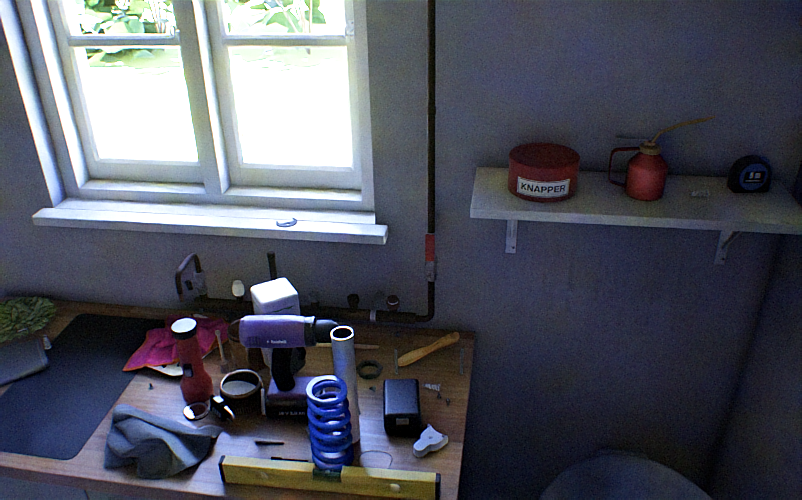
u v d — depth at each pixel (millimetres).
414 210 1525
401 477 1210
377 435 1367
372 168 1557
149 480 1278
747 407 1540
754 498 1456
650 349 1602
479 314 1631
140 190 1689
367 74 1453
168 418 1423
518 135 1402
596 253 1504
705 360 1592
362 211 1614
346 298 1671
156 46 1558
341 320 1706
